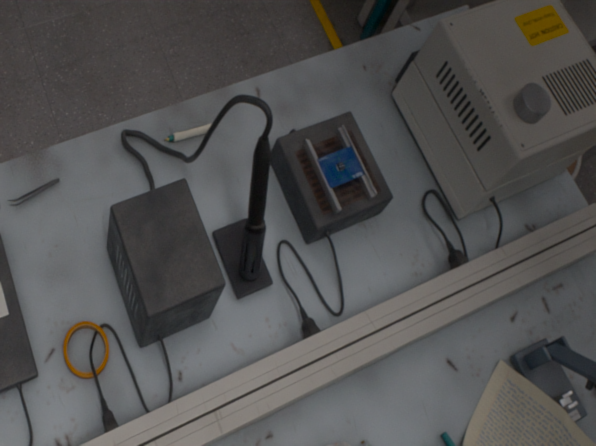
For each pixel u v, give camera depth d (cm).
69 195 101.6
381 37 121.0
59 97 220.4
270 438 91.3
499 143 94.9
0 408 88.6
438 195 108.8
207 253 86.8
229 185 105.6
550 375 97.9
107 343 92.3
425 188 109.8
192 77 229.8
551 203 111.6
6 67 222.3
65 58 226.5
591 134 98.5
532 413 96.1
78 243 98.8
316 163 100.6
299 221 102.8
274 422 92.2
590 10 232.1
